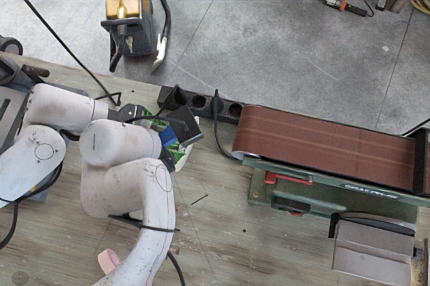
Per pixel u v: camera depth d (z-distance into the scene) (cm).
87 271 77.9
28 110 57.2
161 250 43.8
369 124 180.7
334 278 77.7
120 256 79.0
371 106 184.0
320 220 81.8
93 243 79.9
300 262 78.7
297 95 186.0
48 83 89.7
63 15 202.1
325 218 80.0
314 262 78.7
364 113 182.7
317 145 62.0
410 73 190.6
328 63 192.4
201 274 77.8
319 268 78.3
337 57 193.7
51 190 83.8
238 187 84.3
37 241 80.0
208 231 80.9
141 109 72.0
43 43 195.9
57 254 79.1
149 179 44.5
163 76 189.4
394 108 183.7
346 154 61.5
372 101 185.0
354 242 68.3
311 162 61.0
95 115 62.4
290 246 79.9
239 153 63.1
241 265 78.5
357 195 68.8
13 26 199.5
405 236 68.7
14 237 80.2
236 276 77.7
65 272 77.8
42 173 54.7
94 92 92.4
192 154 86.9
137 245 41.5
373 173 60.4
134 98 91.9
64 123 60.2
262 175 83.0
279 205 70.7
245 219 81.8
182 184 84.5
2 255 79.0
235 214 82.2
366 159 61.2
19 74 71.6
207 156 86.8
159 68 191.0
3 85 71.2
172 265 78.4
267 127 63.1
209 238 80.4
